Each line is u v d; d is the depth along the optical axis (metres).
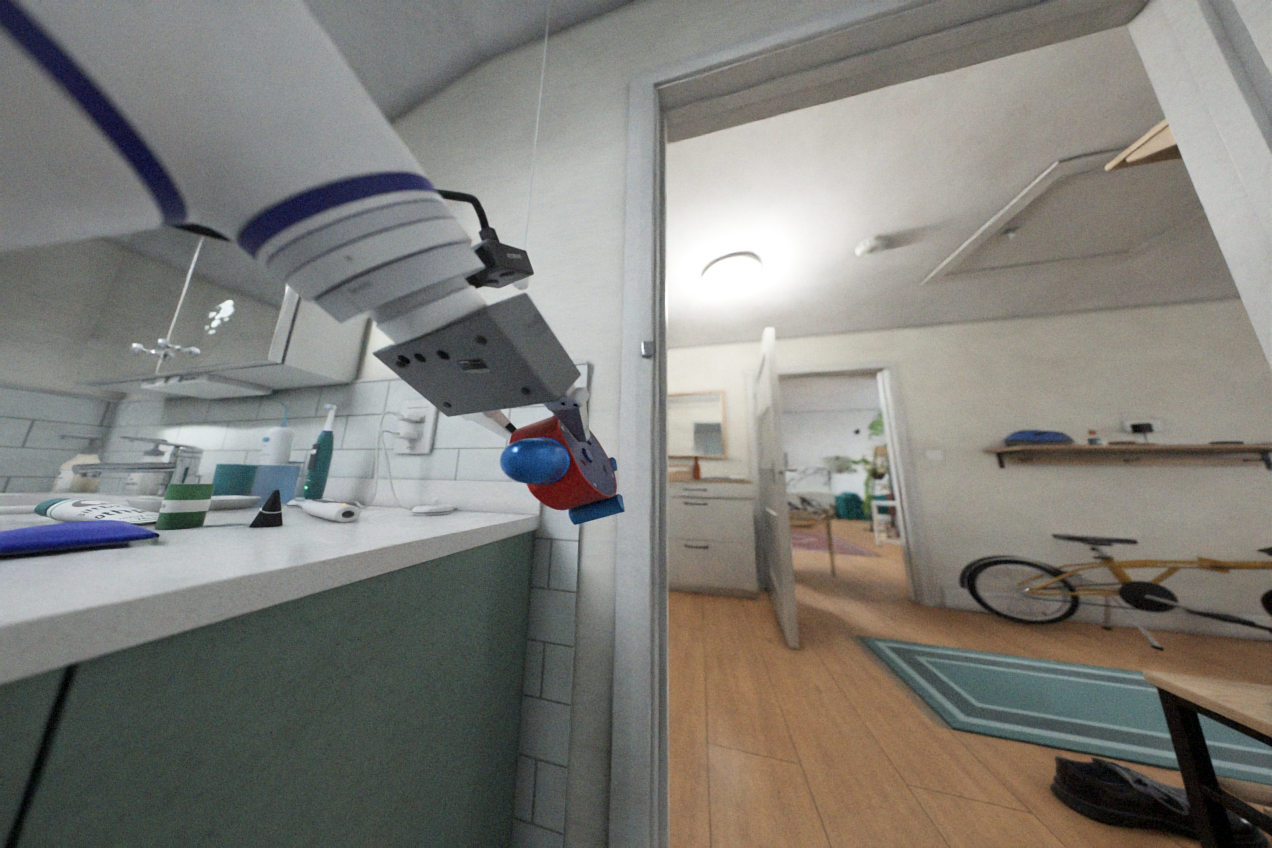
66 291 0.903
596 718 0.456
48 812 0.132
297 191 0.122
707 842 0.627
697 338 2.488
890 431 2.179
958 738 0.900
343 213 0.130
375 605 0.267
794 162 1.113
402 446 0.633
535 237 0.676
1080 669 1.251
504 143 0.764
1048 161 1.092
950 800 0.721
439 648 0.331
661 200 0.662
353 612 0.250
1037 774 0.792
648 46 0.703
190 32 0.096
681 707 1.001
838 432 7.529
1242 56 0.448
